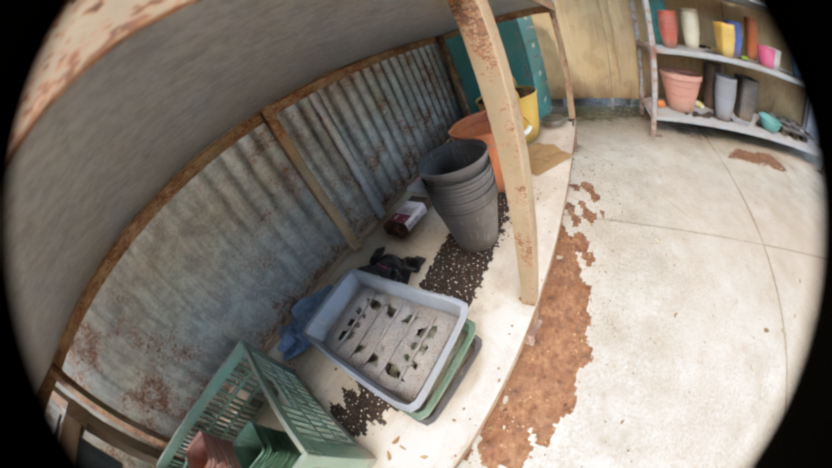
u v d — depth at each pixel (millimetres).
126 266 399
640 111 1176
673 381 302
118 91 58
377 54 896
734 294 288
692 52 476
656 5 534
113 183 137
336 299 583
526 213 343
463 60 1303
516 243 402
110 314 331
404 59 1196
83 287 201
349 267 906
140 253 443
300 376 597
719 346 252
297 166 720
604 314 556
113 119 72
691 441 156
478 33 200
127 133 104
